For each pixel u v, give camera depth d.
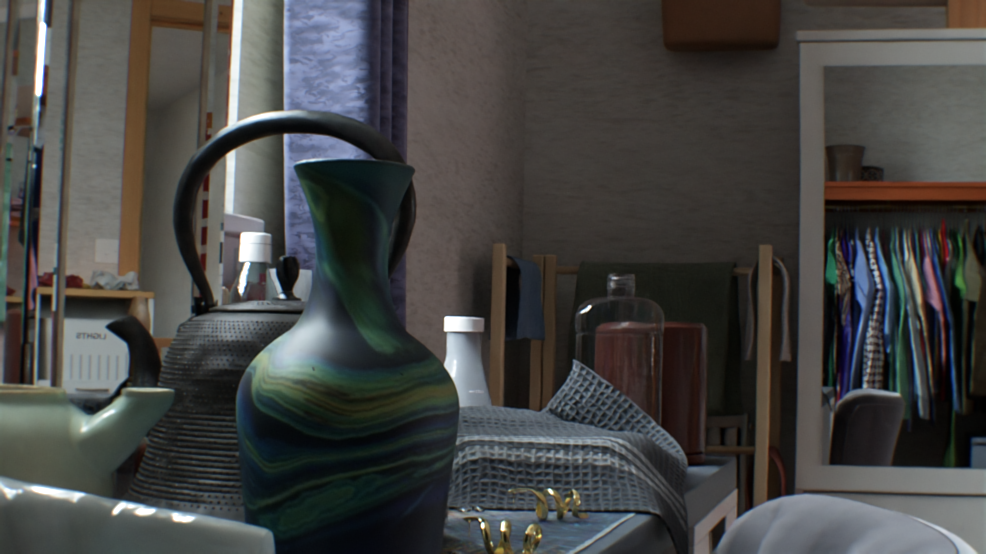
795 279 2.836
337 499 0.594
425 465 0.610
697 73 2.916
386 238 0.643
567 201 2.975
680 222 2.907
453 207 2.518
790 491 2.813
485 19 2.707
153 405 0.644
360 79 1.638
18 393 0.623
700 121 2.909
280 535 0.602
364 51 1.637
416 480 0.607
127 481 0.963
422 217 2.351
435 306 2.423
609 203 2.950
